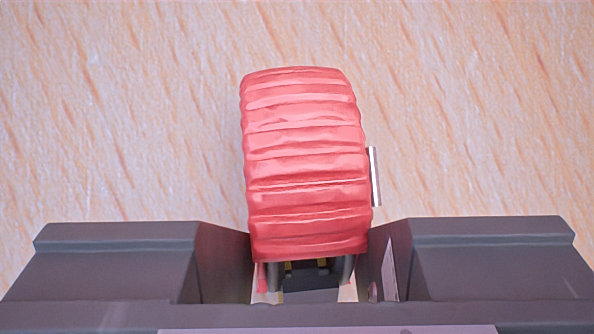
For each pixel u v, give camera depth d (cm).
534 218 7.9
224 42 20.3
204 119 19.9
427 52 20.9
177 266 7.3
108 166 19.5
